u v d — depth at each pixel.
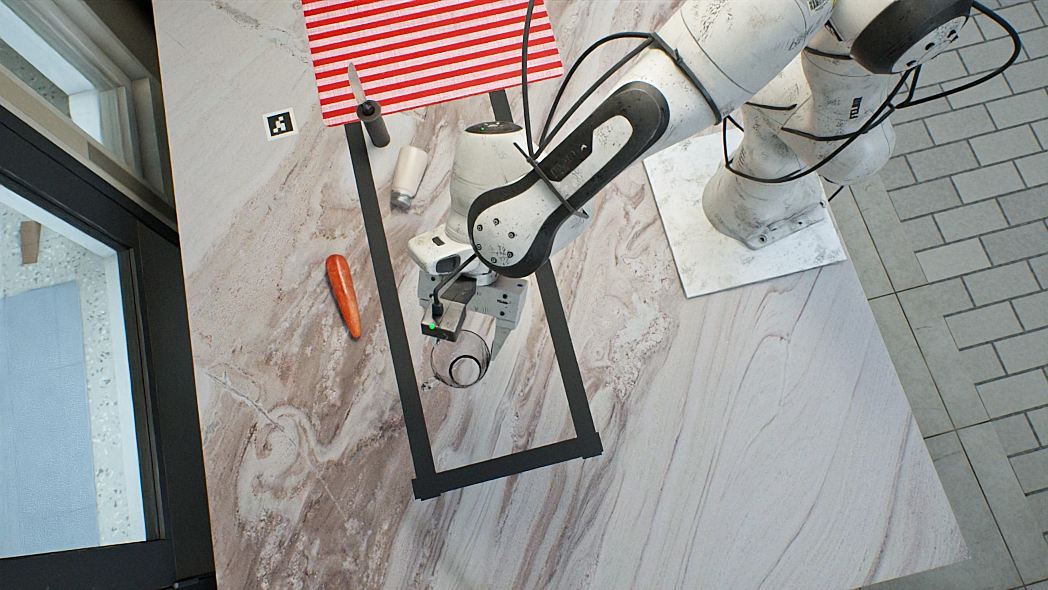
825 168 0.944
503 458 1.182
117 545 1.386
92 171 1.649
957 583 1.786
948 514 1.147
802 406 1.199
